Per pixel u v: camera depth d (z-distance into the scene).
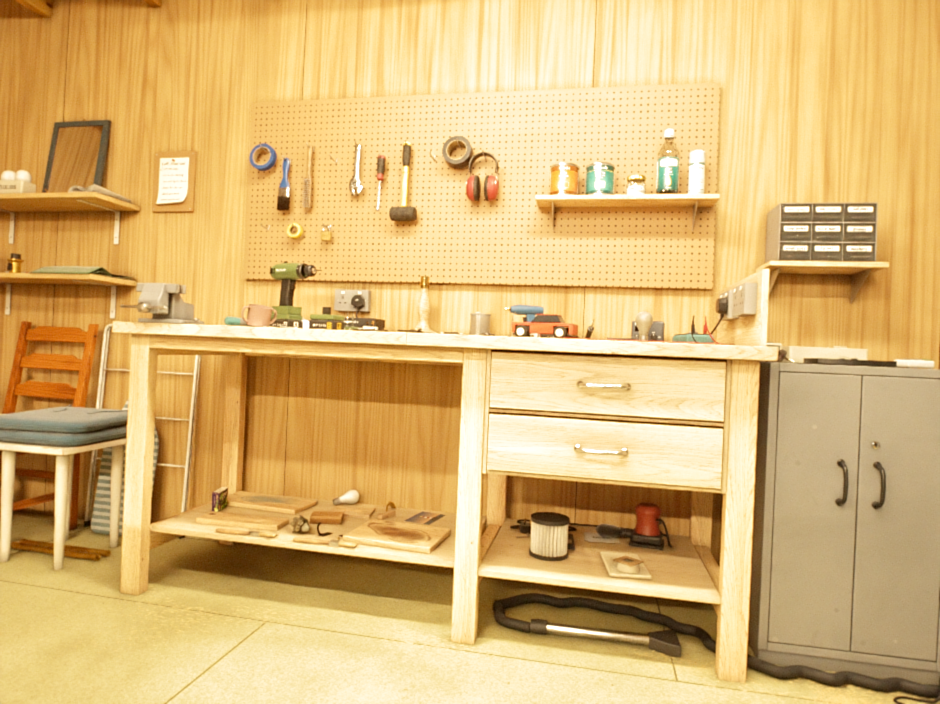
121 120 2.752
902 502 1.643
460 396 2.412
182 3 2.698
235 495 2.403
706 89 2.217
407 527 2.074
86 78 2.795
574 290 2.329
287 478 2.558
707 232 2.209
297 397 2.554
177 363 2.673
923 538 1.631
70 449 2.120
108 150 2.763
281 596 2.026
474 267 2.382
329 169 2.513
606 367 1.676
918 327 2.089
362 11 2.523
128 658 1.589
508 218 2.358
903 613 1.638
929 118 2.091
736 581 1.608
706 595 1.636
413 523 2.193
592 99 2.300
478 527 1.751
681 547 2.046
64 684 1.455
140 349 1.988
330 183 2.511
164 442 2.680
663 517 2.250
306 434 2.543
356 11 2.528
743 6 2.220
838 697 1.546
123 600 1.936
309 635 1.764
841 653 1.667
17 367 2.722
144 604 1.915
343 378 2.514
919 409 1.638
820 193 2.158
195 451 2.648
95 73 2.785
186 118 2.684
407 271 2.437
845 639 1.666
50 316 2.813
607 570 1.780
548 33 2.364
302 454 2.545
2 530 2.203
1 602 1.877
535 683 1.560
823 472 1.684
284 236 2.549
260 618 1.858
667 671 1.647
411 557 1.842
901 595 1.640
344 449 2.508
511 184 2.358
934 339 2.078
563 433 1.697
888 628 1.645
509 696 1.496
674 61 2.267
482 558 1.909
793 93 2.181
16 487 2.838
